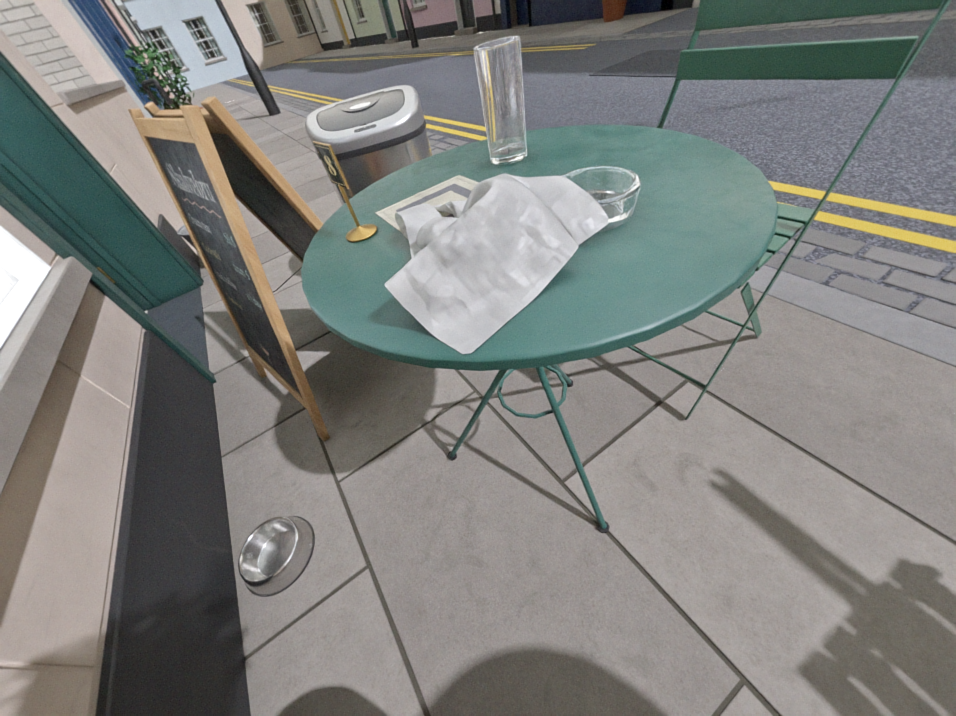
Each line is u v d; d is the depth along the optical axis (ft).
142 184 7.427
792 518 2.532
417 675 2.337
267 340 3.510
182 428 3.535
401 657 2.424
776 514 2.567
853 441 2.805
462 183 1.833
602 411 3.408
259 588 2.789
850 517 2.471
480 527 2.896
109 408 2.846
